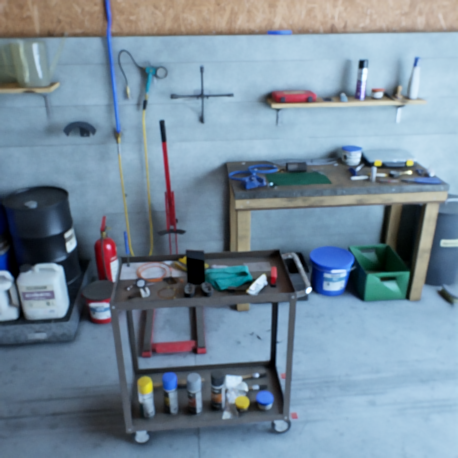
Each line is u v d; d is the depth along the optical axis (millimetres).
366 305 3330
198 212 3539
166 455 2261
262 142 3358
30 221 3015
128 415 2169
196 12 3058
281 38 3077
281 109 3192
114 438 2349
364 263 3700
